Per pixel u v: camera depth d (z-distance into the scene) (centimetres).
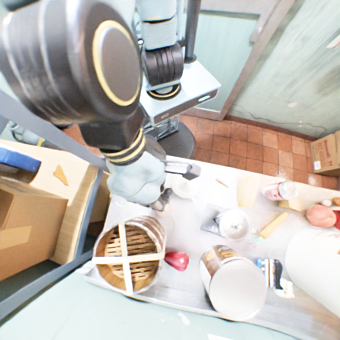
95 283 36.3
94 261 27.2
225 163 142.0
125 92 9.0
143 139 16.4
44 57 5.7
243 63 83.6
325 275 28.8
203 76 55.0
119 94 8.5
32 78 6.5
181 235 46.3
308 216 42.3
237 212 33.0
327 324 36.0
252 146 145.3
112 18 6.5
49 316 24.4
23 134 111.3
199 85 53.7
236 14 58.9
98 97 7.2
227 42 73.1
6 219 24.7
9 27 6.0
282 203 44.6
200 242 45.4
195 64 57.2
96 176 48.2
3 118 16.8
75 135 160.0
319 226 39.7
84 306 29.0
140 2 24.9
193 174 17.7
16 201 26.3
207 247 44.9
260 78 93.1
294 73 80.8
